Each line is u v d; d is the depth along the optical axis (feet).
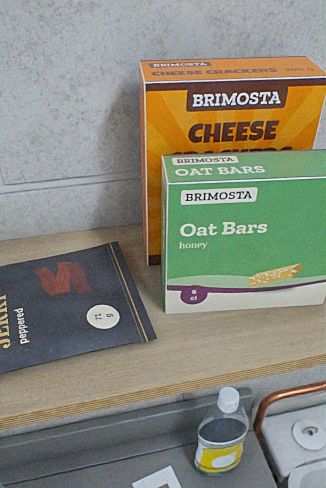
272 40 1.416
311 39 1.442
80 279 1.396
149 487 2.416
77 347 1.220
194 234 1.181
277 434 2.799
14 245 1.619
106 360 1.234
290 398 2.864
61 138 1.457
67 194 1.587
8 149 1.440
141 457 2.549
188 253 1.220
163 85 1.153
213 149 1.284
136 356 1.245
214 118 1.225
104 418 2.484
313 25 1.416
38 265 1.442
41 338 1.215
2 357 1.177
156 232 1.447
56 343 1.210
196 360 1.236
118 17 1.275
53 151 1.479
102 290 1.368
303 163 1.157
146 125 1.216
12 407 1.122
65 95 1.376
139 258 1.568
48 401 1.136
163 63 1.260
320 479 2.720
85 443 2.512
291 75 1.189
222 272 1.276
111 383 1.178
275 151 1.207
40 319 1.262
